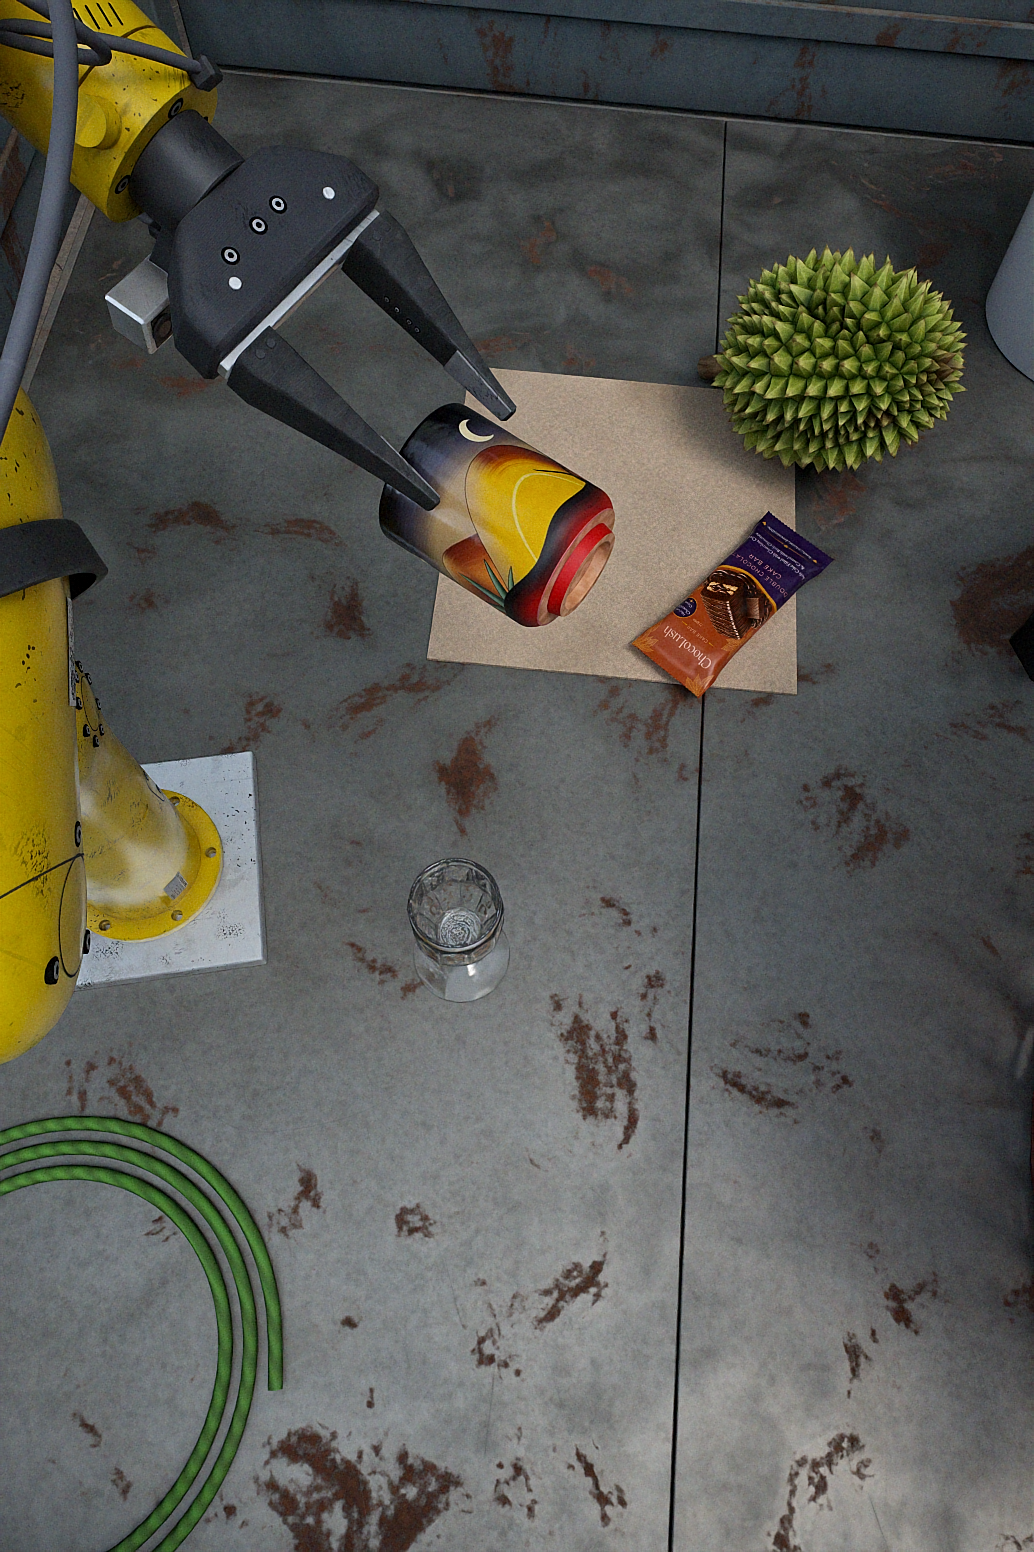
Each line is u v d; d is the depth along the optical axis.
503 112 1.167
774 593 0.898
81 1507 0.656
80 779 0.556
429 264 1.075
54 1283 0.705
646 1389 0.690
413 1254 0.717
